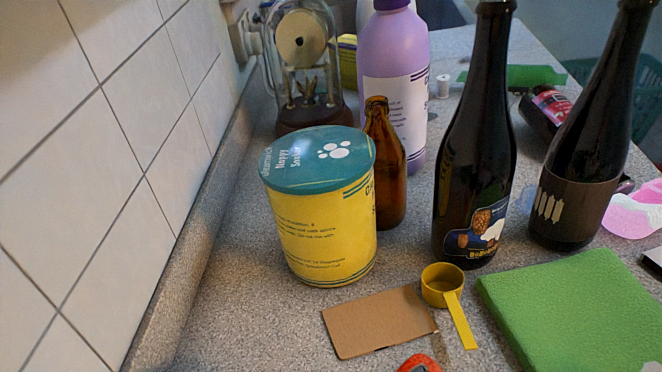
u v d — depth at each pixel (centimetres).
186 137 59.5
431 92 88.0
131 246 44.7
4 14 30.5
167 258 52.2
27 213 31.5
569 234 48.8
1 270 29.1
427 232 58.2
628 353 39.9
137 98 47.4
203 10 68.5
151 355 45.5
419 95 59.5
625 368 39.0
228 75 80.8
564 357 40.5
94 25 40.6
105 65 41.9
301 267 52.8
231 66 82.9
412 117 61.1
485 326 46.1
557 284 46.5
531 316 44.2
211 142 68.8
